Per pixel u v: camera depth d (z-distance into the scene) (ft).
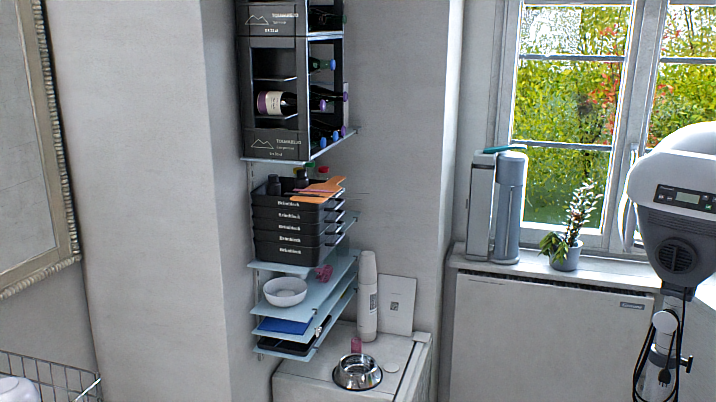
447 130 6.614
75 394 5.560
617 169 7.047
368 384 5.968
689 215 4.926
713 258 4.940
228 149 4.893
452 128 7.050
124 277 5.341
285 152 4.923
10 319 4.745
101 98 4.812
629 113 6.778
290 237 5.209
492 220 7.736
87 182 5.135
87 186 5.149
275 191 5.253
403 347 6.732
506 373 7.529
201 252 4.971
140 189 4.972
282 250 5.279
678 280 5.242
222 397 5.415
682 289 5.414
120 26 4.546
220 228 4.886
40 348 5.085
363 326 6.779
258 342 5.670
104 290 5.473
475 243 7.346
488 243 7.358
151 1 4.394
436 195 6.561
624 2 6.532
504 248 7.202
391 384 6.043
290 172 6.257
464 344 7.590
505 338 7.380
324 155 6.844
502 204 7.052
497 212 7.133
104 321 5.600
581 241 7.450
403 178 6.623
